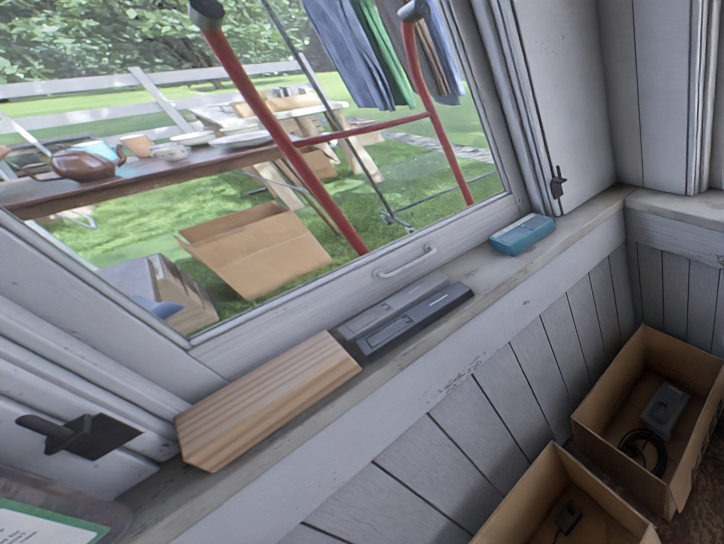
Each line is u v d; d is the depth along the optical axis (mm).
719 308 901
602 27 713
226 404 374
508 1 539
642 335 1065
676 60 660
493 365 660
